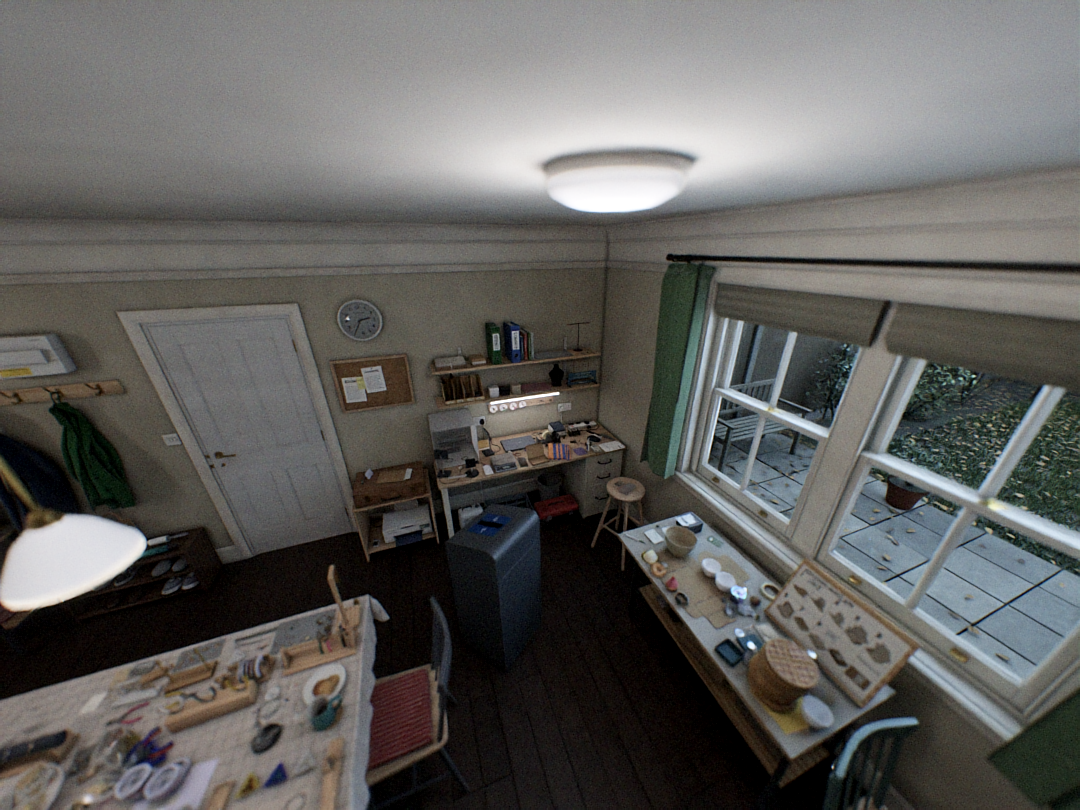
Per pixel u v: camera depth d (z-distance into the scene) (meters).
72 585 0.884
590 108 0.485
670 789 1.765
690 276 2.116
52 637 2.487
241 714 1.425
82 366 2.259
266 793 1.217
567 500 3.509
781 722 1.379
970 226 1.152
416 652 2.375
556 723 2.014
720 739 1.942
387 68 0.373
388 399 2.999
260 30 0.307
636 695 2.136
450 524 2.990
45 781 1.208
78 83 0.399
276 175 0.897
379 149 0.674
